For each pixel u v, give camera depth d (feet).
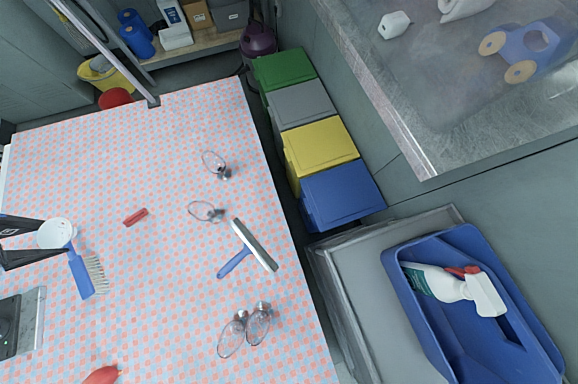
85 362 1.781
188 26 6.010
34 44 4.823
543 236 1.390
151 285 1.977
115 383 1.728
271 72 3.821
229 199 2.254
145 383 1.724
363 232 2.961
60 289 1.981
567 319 1.413
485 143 0.898
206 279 1.986
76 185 2.345
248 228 2.144
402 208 2.838
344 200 2.966
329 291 2.641
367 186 3.031
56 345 1.827
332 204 2.949
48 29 5.374
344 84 3.248
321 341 1.800
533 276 1.530
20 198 2.305
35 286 1.994
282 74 3.799
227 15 5.504
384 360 1.583
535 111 0.950
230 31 5.903
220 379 1.724
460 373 1.443
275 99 3.607
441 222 1.928
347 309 1.638
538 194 1.342
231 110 2.660
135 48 5.269
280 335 1.820
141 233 2.147
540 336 1.337
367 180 3.063
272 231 2.128
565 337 1.460
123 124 2.618
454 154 0.883
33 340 1.794
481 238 1.517
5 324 1.772
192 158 2.434
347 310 1.648
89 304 1.932
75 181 2.363
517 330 1.103
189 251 2.077
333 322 3.500
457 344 1.600
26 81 4.978
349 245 1.874
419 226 1.919
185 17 6.149
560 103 0.962
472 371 1.427
